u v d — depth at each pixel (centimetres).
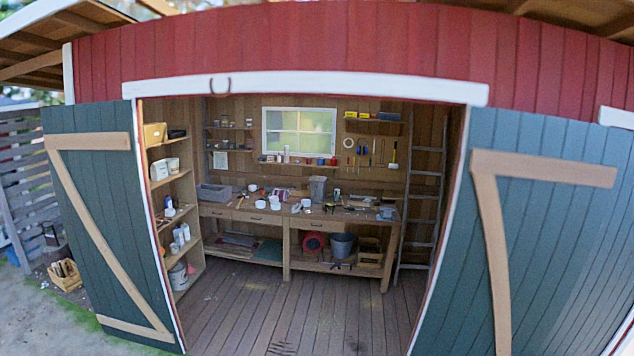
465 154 103.9
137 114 134.2
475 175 102.7
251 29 110.9
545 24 83.2
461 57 97.1
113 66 129.2
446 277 120.1
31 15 93.0
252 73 114.0
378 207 276.6
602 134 79.5
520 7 80.1
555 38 84.2
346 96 111.6
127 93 129.1
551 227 97.0
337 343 206.0
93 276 167.7
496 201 102.1
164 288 164.9
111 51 126.9
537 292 105.6
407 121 276.1
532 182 96.2
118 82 130.5
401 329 217.3
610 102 84.0
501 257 106.7
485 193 103.0
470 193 107.0
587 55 81.7
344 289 276.8
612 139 78.0
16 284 218.3
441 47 97.3
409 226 307.4
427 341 133.0
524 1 76.4
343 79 107.6
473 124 99.7
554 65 87.7
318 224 260.9
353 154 296.2
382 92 105.9
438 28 95.3
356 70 107.7
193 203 270.0
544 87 90.9
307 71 111.8
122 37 123.4
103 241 154.2
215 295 260.4
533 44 87.7
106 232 153.9
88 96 138.1
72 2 86.2
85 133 133.2
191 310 235.6
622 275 101.3
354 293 270.1
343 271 274.9
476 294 117.0
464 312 121.5
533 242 101.6
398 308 244.4
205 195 282.6
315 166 297.3
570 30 81.1
